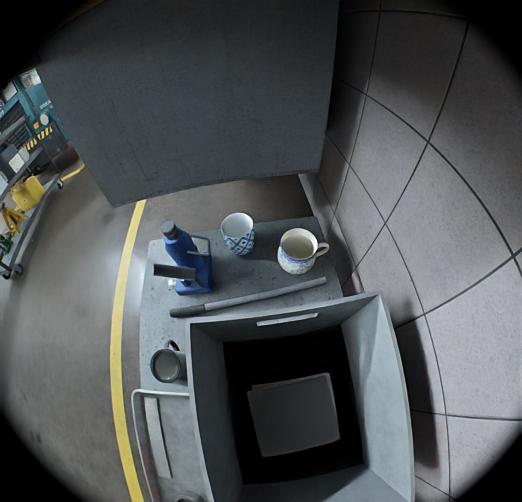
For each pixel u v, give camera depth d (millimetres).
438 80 140
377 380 286
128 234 870
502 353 109
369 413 298
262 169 482
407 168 278
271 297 526
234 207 923
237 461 292
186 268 445
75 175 1321
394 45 174
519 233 98
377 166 367
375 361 300
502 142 93
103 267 777
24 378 403
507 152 91
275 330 398
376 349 300
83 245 853
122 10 104
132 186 439
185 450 306
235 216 551
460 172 170
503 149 95
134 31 148
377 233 420
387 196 358
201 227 870
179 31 178
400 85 215
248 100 327
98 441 361
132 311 672
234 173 479
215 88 293
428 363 253
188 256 463
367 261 483
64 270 770
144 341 460
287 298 523
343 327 459
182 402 378
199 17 164
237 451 315
